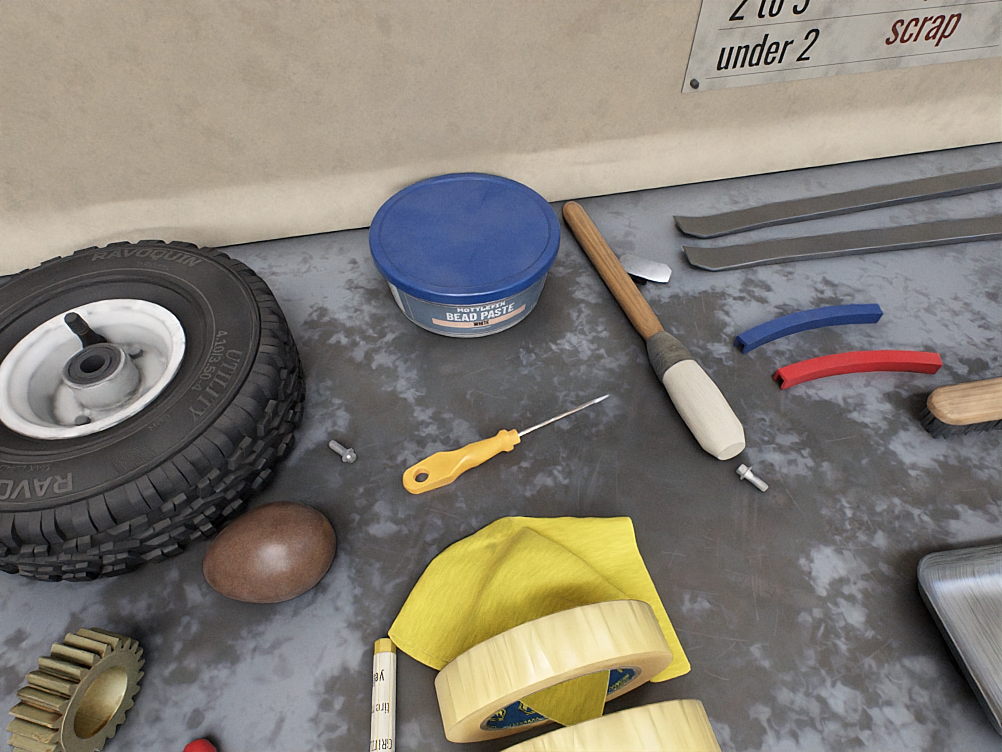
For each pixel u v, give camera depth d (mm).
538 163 603
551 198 638
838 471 450
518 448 463
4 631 385
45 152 502
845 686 363
